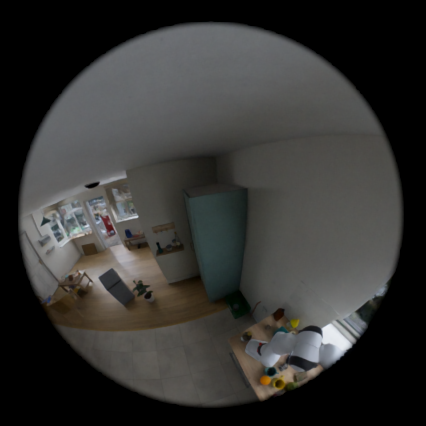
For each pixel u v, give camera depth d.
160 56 0.058
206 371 0.657
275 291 0.881
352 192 0.267
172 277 2.134
